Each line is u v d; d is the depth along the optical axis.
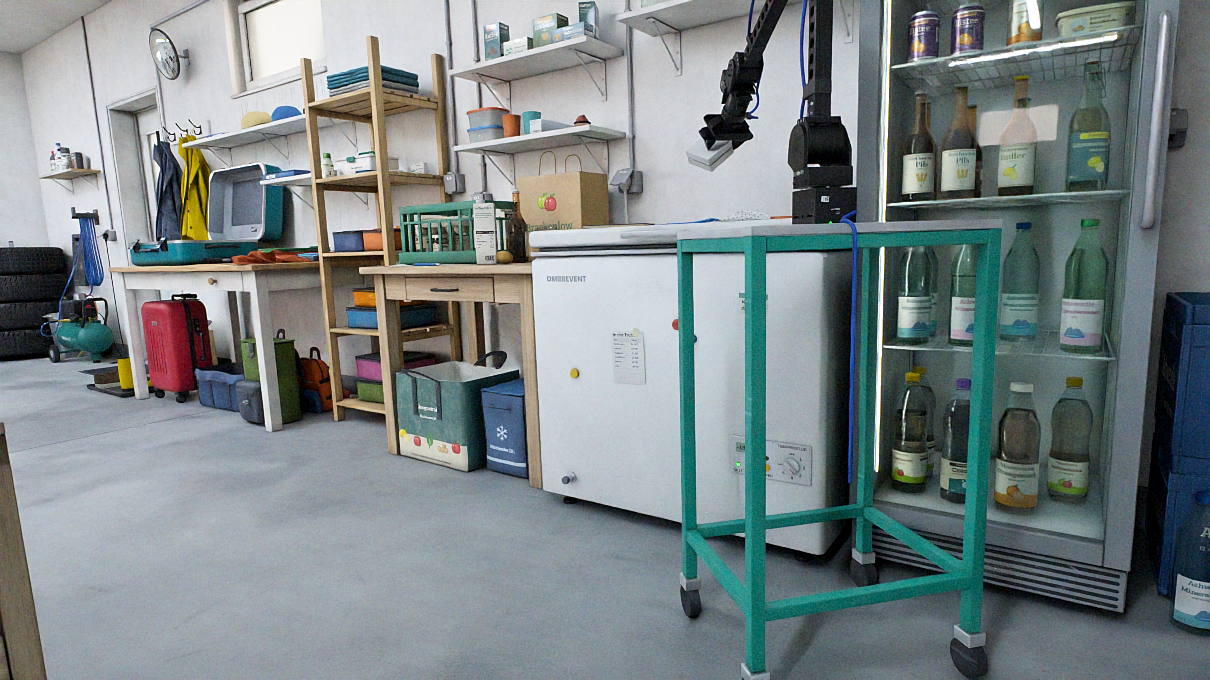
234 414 3.477
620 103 2.552
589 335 1.926
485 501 2.164
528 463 2.350
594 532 1.903
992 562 1.481
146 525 2.058
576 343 1.957
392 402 2.654
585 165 2.684
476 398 2.455
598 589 1.587
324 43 3.619
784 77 2.187
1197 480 1.408
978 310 1.139
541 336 2.031
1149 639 1.325
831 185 1.197
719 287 1.672
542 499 2.165
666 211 2.505
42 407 3.798
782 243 1.027
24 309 5.621
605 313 1.883
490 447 2.429
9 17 5.118
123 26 4.803
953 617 1.423
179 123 4.533
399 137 3.292
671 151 2.458
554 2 2.660
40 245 6.228
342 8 3.401
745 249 1.036
